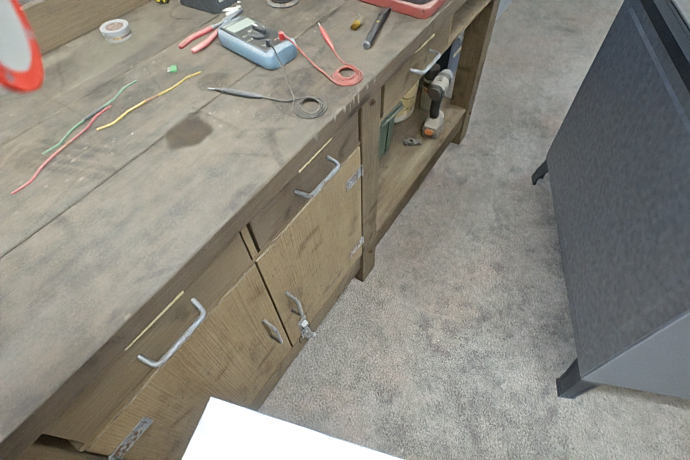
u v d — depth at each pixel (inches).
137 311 19.82
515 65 92.56
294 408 49.52
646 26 40.96
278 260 33.36
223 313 29.44
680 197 32.30
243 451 20.86
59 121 28.89
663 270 33.18
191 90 30.67
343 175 37.19
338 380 51.40
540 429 47.24
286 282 36.59
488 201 68.39
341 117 29.30
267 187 24.99
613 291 40.27
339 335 55.02
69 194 24.54
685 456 45.33
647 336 34.48
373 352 53.45
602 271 42.93
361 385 50.94
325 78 31.05
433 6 35.88
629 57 43.11
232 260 27.33
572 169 54.34
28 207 24.00
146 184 24.85
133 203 23.94
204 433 21.43
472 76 65.09
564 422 47.61
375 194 47.11
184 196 24.15
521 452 45.89
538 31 101.34
